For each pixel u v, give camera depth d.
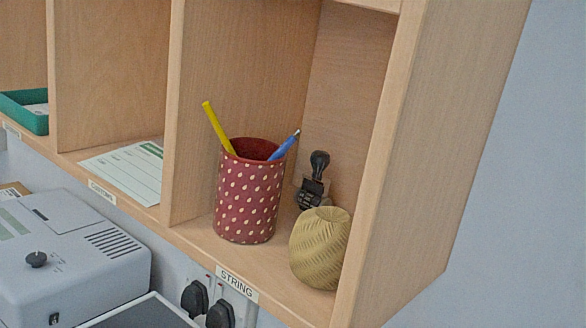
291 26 0.597
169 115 0.517
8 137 1.319
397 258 0.456
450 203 0.521
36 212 0.974
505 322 0.570
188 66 0.500
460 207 0.555
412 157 0.399
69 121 0.685
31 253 0.832
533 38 0.495
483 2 0.396
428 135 0.408
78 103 0.686
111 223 0.986
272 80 0.605
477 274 0.579
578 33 0.470
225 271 0.509
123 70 0.720
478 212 0.564
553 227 0.518
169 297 0.994
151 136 0.801
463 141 0.481
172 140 0.522
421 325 0.640
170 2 0.741
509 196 0.539
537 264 0.535
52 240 0.906
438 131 0.422
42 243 0.893
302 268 0.478
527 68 0.503
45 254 0.836
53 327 0.818
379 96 0.603
